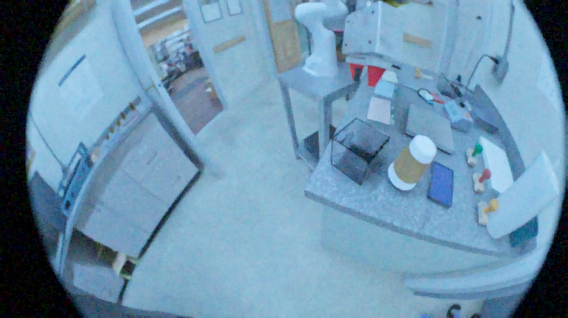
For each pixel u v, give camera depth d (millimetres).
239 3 1510
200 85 3391
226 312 624
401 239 271
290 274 821
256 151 1567
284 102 996
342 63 879
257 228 1060
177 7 3182
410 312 456
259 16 1816
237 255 928
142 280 656
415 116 357
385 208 243
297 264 863
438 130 313
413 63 1341
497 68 211
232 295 722
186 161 1221
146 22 2504
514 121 170
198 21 1206
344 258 846
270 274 830
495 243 100
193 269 836
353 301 636
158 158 959
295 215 1098
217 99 2552
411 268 450
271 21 2008
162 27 3926
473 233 148
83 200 313
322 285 747
